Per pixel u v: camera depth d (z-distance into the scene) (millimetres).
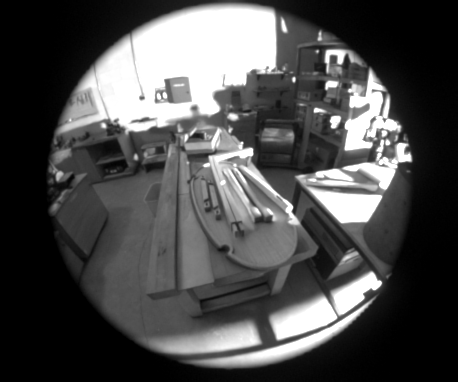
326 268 1275
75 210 1561
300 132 4093
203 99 3199
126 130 3062
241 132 3309
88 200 1818
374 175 1134
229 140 2012
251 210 854
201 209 952
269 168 3109
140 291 1390
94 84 2547
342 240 1161
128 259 1677
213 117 3446
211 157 1333
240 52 2835
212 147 1574
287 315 1178
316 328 1060
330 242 1201
